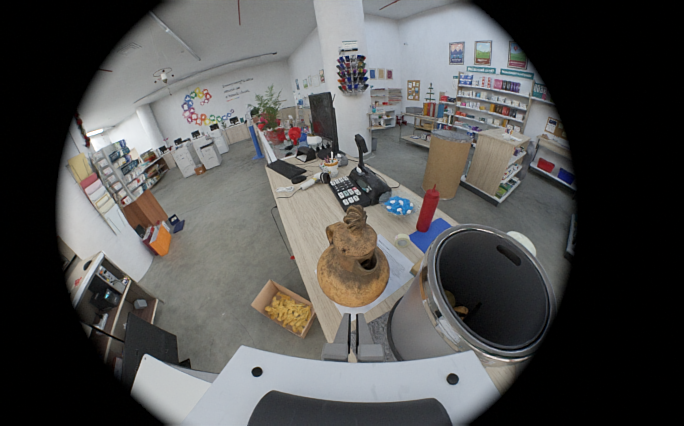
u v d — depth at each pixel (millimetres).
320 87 6241
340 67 2290
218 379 56
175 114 7866
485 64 2334
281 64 8656
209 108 8607
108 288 838
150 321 1110
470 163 2084
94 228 1134
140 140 7554
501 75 2130
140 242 1871
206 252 2008
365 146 913
